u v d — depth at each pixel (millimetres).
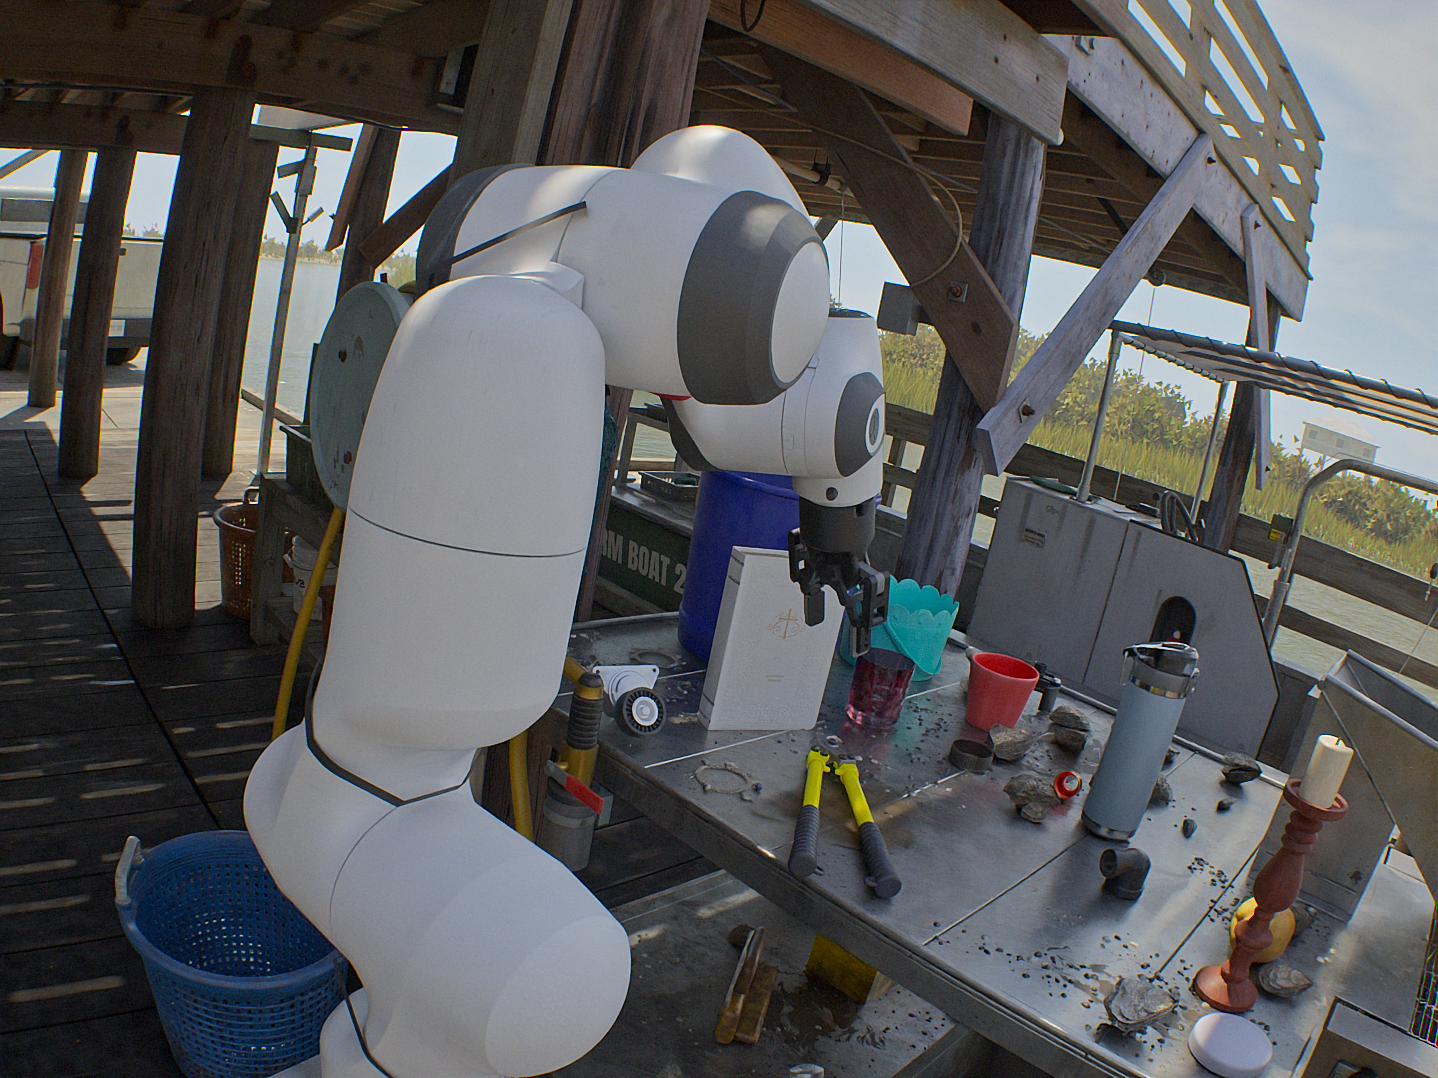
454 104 3343
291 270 5346
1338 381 2835
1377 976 864
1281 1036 758
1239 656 2987
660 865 2586
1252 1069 690
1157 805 1273
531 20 1270
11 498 4180
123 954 1673
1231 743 3008
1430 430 3656
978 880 1011
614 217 431
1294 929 938
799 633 1279
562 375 392
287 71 2870
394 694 399
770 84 3970
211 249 2959
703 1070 1405
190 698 2826
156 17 2446
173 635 3225
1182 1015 793
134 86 2696
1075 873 1053
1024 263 2906
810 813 1031
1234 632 2998
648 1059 1408
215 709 2807
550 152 1346
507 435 383
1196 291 6172
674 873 2561
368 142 5612
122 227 4553
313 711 436
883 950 883
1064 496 3485
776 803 1109
